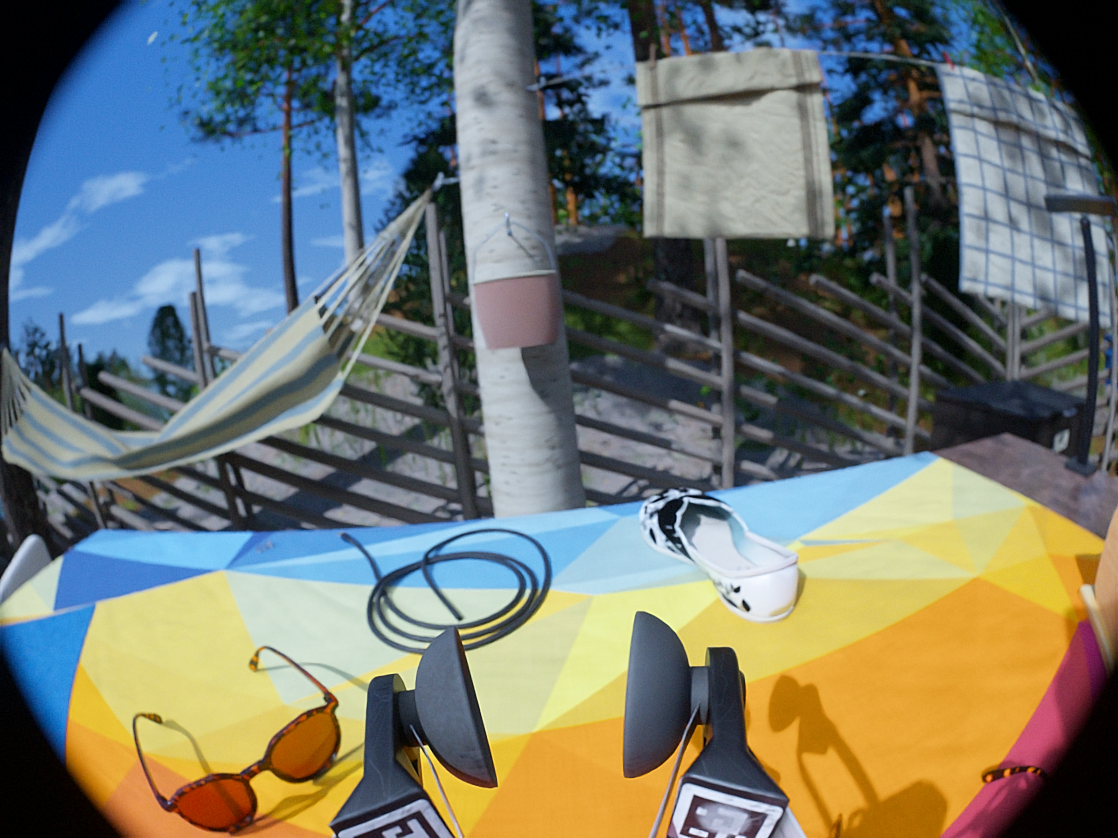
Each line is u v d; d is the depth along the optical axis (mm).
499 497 1295
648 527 456
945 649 227
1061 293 491
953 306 1696
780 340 1639
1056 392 1305
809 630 295
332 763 206
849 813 140
